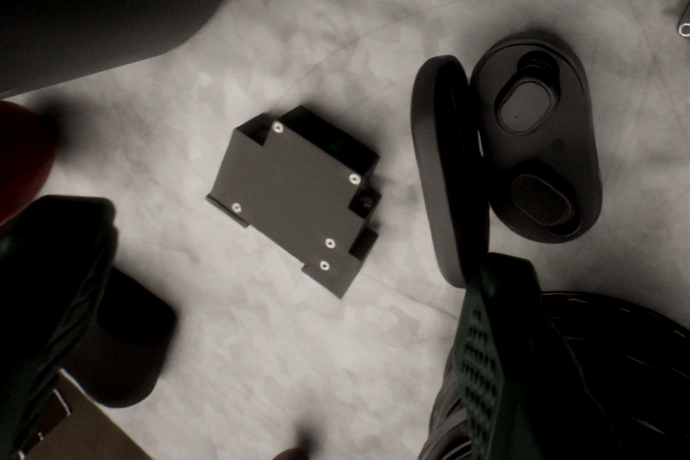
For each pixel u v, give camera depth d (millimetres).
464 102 156
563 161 145
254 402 243
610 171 162
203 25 201
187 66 214
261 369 236
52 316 70
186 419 262
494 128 150
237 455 254
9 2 115
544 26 160
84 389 243
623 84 156
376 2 178
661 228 161
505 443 81
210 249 232
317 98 195
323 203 182
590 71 158
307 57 193
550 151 145
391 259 199
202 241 233
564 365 92
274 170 187
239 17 200
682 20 142
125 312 240
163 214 238
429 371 203
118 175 243
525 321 104
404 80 181
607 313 166
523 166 146
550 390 82
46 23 128
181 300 246
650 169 158
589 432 75
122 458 1864
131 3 151
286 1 191
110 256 93
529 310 107
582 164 143
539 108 138
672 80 151
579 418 78
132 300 246
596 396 134
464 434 143
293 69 196
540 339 98
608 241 167
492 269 112
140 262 251
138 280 254
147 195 239
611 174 163
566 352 96
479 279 114
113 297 244
